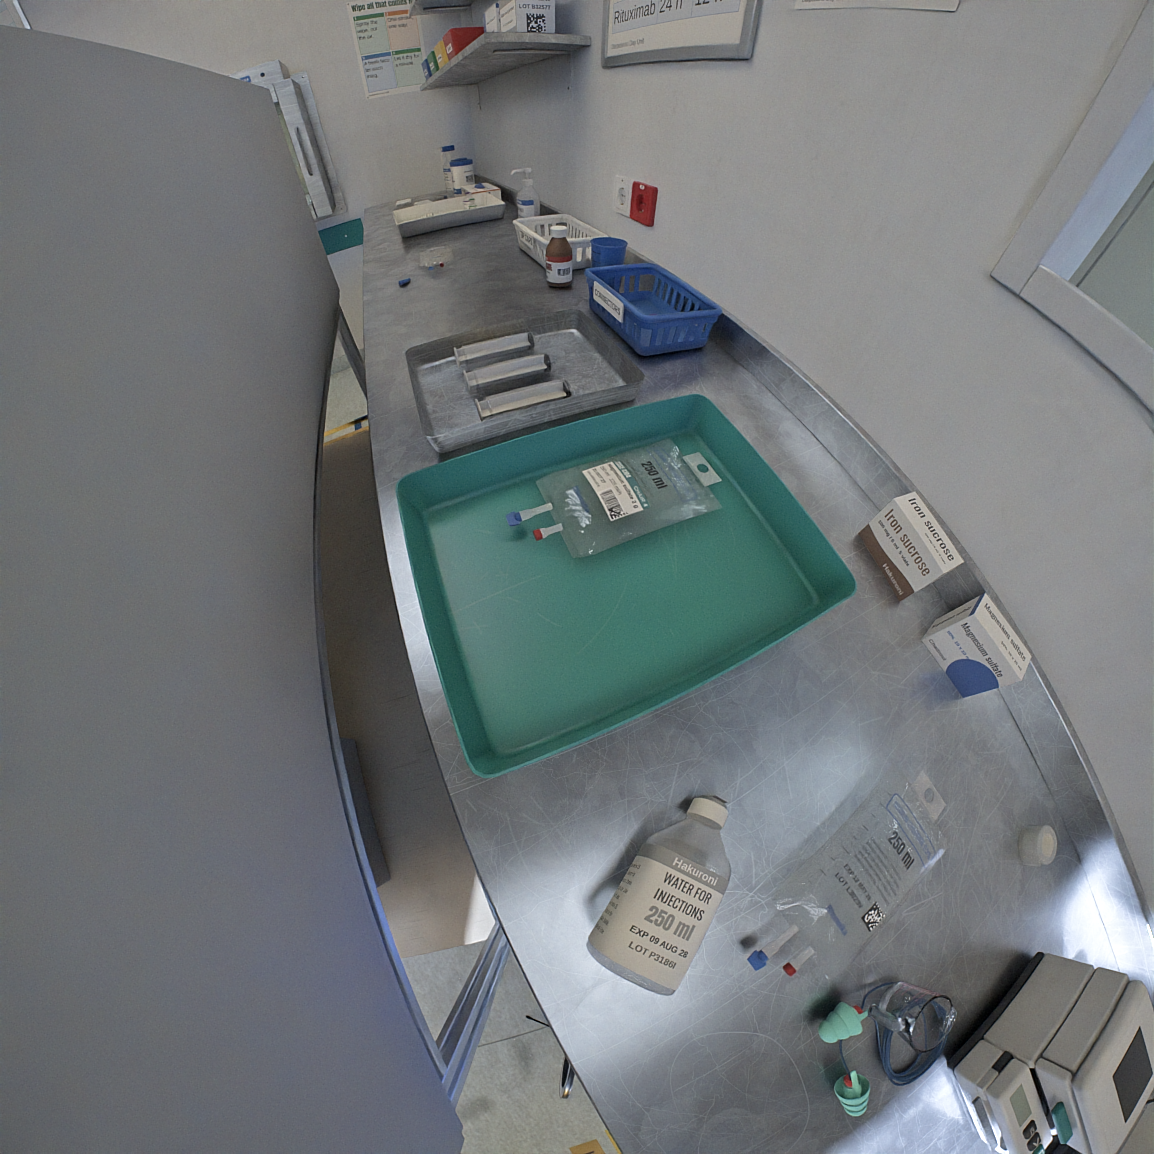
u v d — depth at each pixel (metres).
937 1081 0.116
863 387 0.404
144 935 0.088
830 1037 0.152
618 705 0.317
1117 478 0.165
